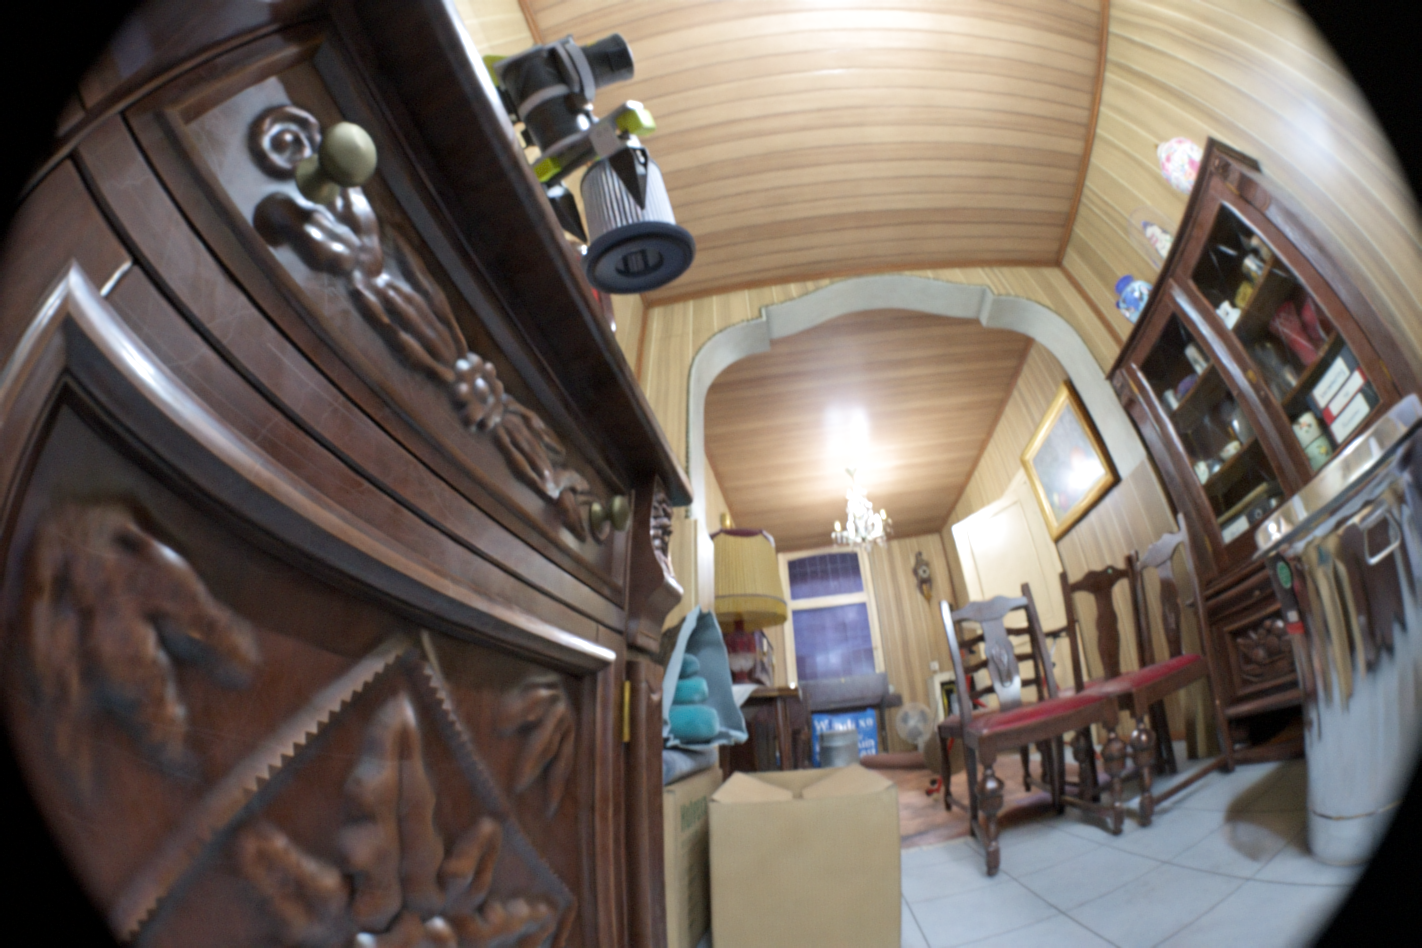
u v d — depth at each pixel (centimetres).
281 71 7.5
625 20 109.5
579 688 34.8
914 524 515.8
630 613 45.3
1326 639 19.3
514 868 20.2
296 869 7.3
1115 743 79.4
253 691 9.4
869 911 55.8
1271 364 58.0
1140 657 121.2
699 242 208.7
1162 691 79.5
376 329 18.0
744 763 244.1
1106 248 152.9
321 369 14.3
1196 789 61.9
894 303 232.0
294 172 10.8
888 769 329.6
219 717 7.5
